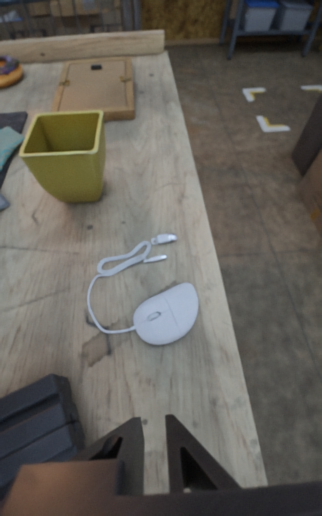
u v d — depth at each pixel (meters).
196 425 0.205
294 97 2.072
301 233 1.350
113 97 0.449
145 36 0.548
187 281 0.273
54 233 0.313
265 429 0.903
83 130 0.310
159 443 0.199
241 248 1.312
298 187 1.495
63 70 0.511
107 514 0.055
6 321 0.256
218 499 0.055
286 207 1.448
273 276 1.222
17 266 0.289
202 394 0.216
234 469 0.189
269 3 2.112
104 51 0.568
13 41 0.546
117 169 0.371
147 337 0.235
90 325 0.251
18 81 0.529
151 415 0.209
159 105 0.460
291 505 0.052
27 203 0.341
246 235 1.354
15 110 0.468
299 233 1.350
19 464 0.163
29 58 0.571
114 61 0.528
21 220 0.326
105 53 0.572
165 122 0.431
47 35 1.797
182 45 2.688
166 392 0.218
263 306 1.145
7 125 0.435
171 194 0.341
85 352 0.238
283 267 1.246
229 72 2.332
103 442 0.089
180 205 0.330
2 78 0.495
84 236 0.309
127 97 0.446
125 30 0.581
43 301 0.266
